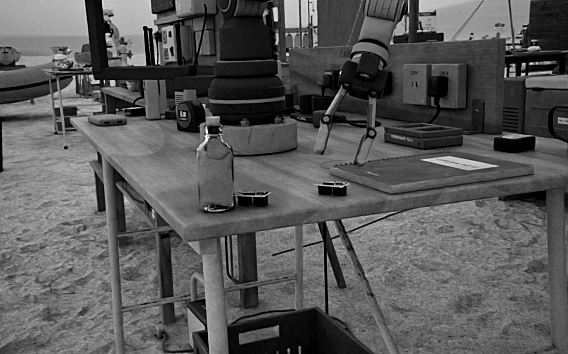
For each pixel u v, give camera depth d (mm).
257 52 1067
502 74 1168
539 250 2855
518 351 1949
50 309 2398
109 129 1499
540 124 3410
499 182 786
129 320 2262
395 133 1117
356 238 3107
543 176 811
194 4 2142
